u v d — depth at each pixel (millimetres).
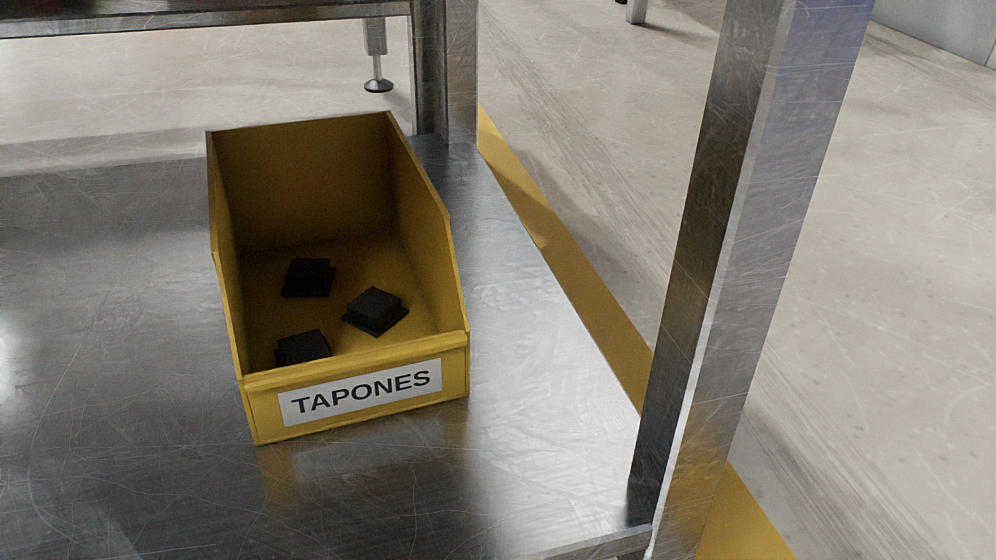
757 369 759
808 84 267
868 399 726
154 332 559
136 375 519
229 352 542
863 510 616
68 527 416
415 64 858
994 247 970
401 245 661
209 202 481
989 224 1020
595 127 1263
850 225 1008
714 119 299
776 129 275
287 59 1511
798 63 260
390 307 561
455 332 472
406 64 1504
